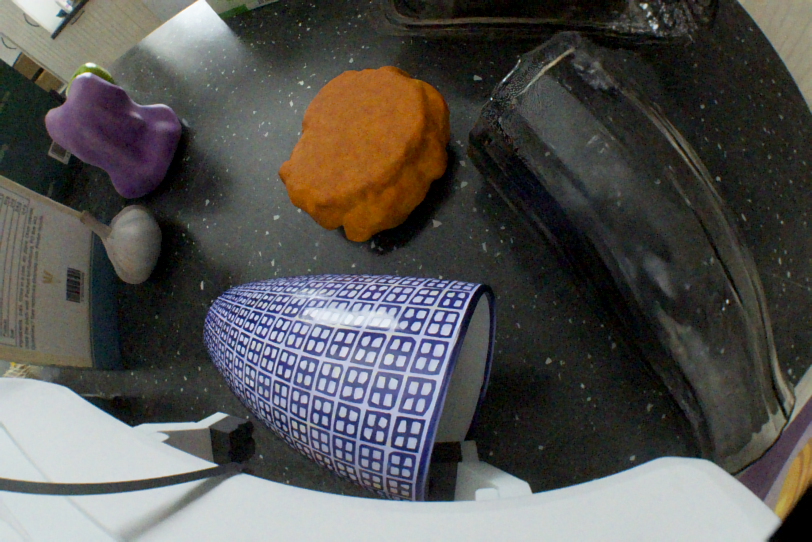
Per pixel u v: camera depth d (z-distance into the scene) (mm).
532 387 127
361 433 71
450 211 175
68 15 1391
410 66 222
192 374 190
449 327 81
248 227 218
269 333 104
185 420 178
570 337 129
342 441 74
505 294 149
